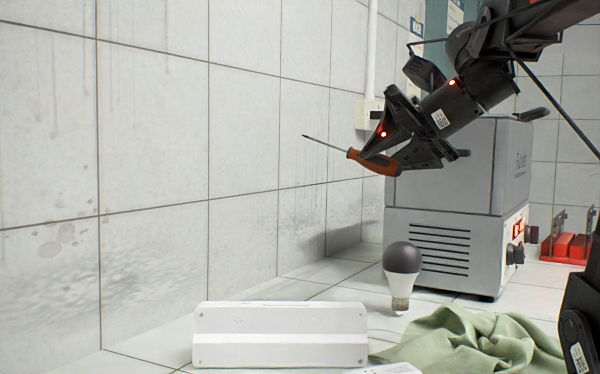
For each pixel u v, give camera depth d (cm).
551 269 113.4
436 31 189.3
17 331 56.5
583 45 253.6
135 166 69.3
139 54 68.6
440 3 191.1
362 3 127.7
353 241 133.2
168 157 74.3
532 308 86.8
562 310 48.7
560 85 259.1
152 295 73.6
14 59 54.2
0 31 52.7
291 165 103.8
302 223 109.3
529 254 127.7
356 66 127.3
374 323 77.7
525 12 55.4
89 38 61.9
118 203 67.3
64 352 61.8
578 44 254.5
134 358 63.9
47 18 57.0
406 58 158.0
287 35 99.3
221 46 82.8
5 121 53.8
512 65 68.3
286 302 63.3
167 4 72.3
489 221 87.0
